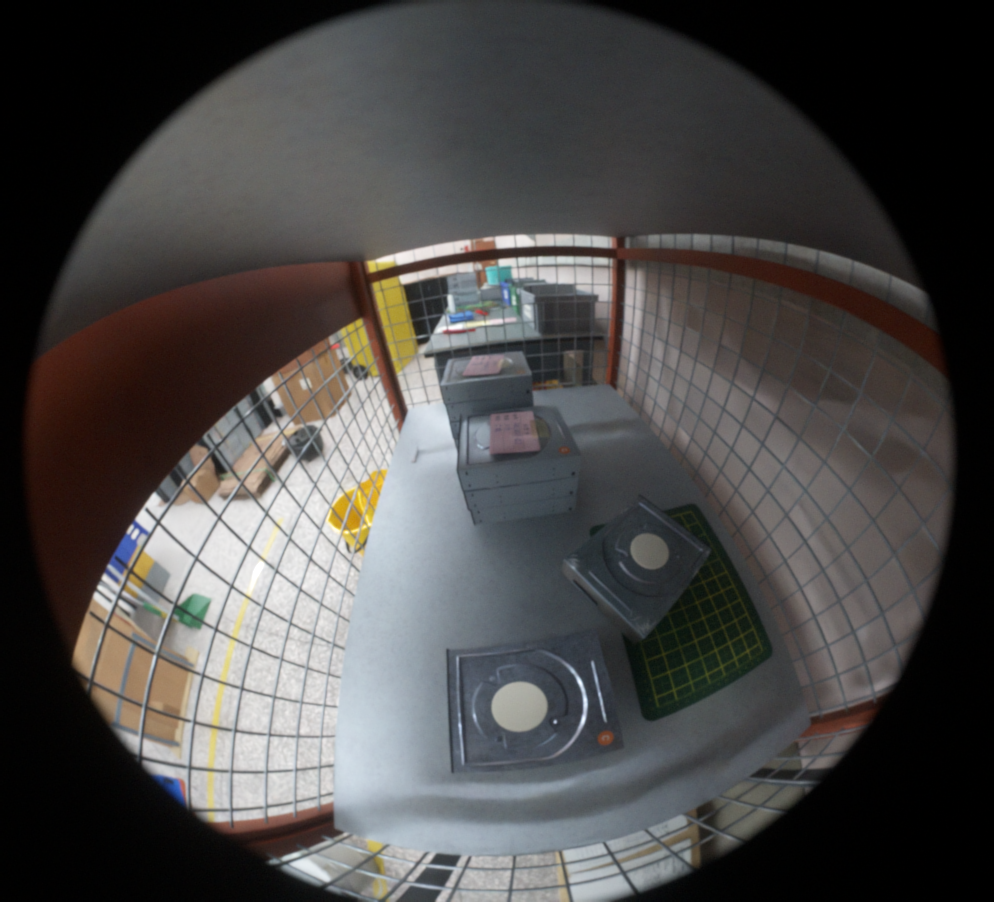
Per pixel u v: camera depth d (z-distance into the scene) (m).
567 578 0.340
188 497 1.566
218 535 1.206
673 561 0.284
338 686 0.632
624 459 0.507
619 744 0.139
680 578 0.266
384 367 0.672
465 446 0.394
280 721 0.469
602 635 0.268
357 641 0.287
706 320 0.397
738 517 0.386
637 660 0.231
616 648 0.251
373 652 0.276
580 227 0.377
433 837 0.079
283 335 0.298
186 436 0.149
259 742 0.366
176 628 0.636
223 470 1.761
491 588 0.343
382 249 0.386
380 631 0.300
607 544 0.328
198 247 0.067
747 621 0.215
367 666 0.259
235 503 1.448
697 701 0.165
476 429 0.429
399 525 0.447
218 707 0.412
